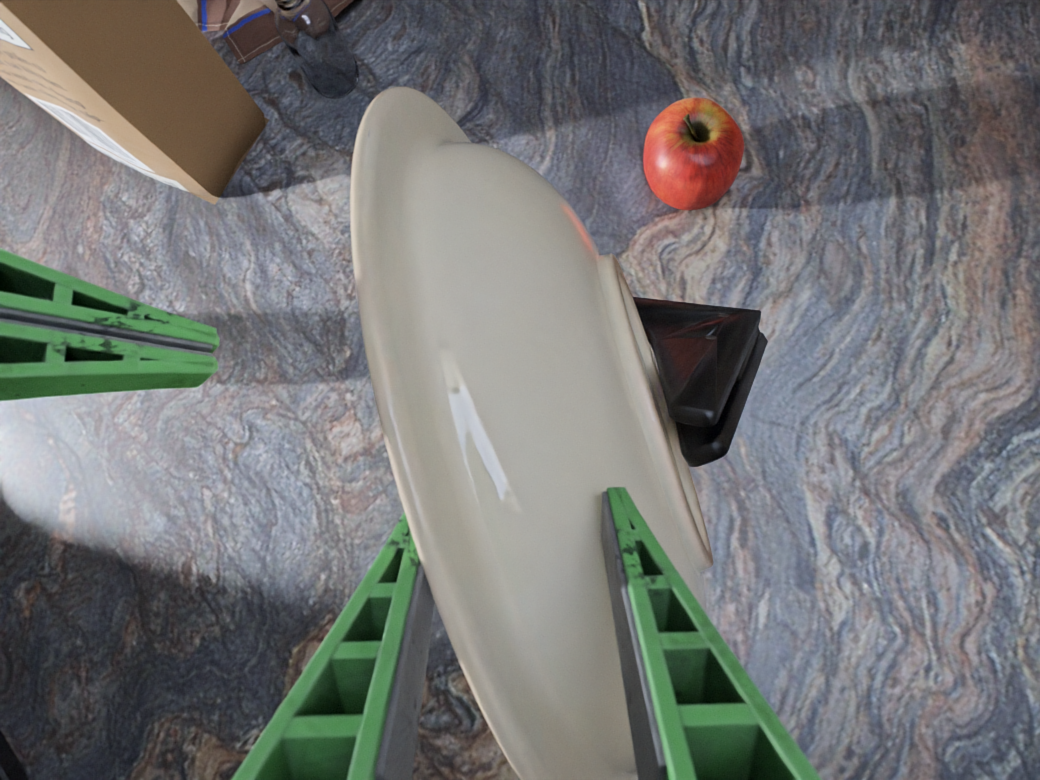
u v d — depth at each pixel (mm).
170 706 444
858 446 430
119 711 448
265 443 479
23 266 141
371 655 105
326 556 455
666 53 513
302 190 524
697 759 95
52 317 143
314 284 504
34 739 450
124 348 150
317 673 101
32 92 452
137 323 153
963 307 442
